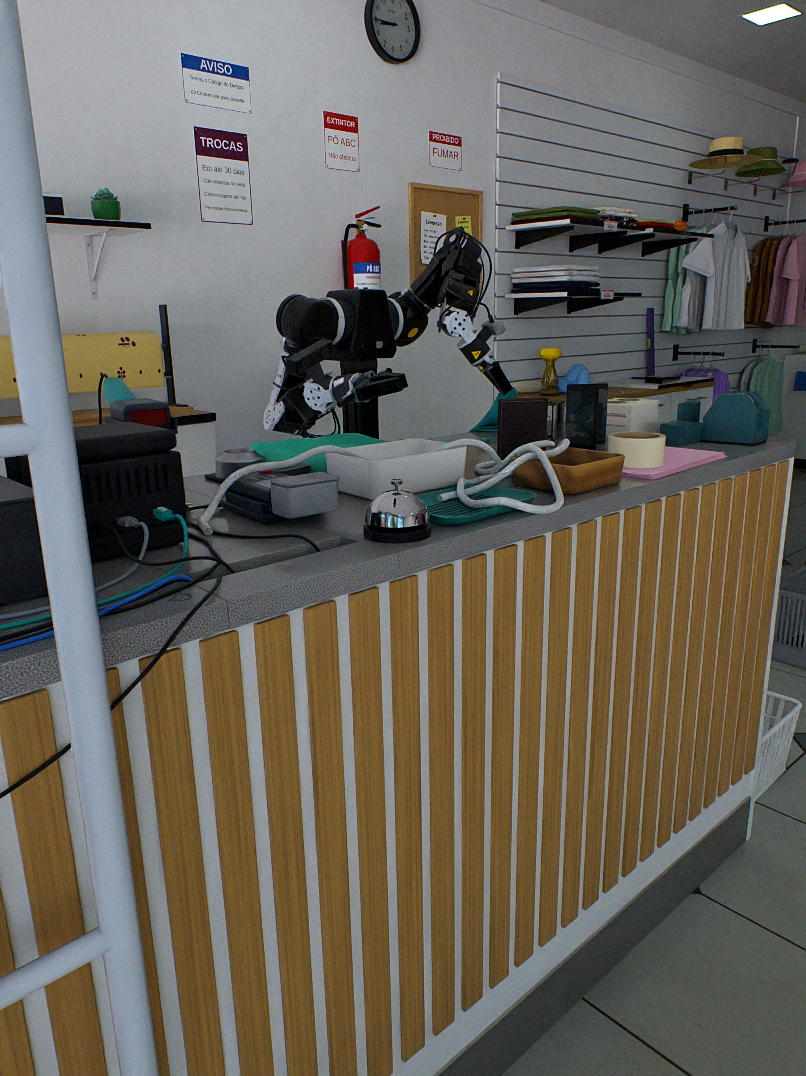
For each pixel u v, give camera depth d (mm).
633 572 1250
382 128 3119
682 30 3970
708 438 1597
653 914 1551
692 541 1364
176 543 934
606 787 1339
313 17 2829
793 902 1629
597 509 1148
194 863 784
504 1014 1246
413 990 1067
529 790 1166
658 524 1274
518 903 1207
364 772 923
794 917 1589
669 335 4783
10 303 519
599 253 4166
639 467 1306
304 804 879
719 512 1414
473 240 1832
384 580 886
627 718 1326
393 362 3383
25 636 675
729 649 1553
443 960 1100
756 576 1575
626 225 3676
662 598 1330
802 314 5269
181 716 742
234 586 791
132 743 722
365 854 951
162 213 2597
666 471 1287
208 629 744
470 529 984
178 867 772
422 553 919
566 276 3491
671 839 1557
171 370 2562
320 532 985
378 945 999
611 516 1177
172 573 828
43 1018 713
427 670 976
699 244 4379
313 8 2822
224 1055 869
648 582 1288
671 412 4173
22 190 502
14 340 527
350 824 935
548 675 1151
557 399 3617
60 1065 726
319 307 1666
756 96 4981
